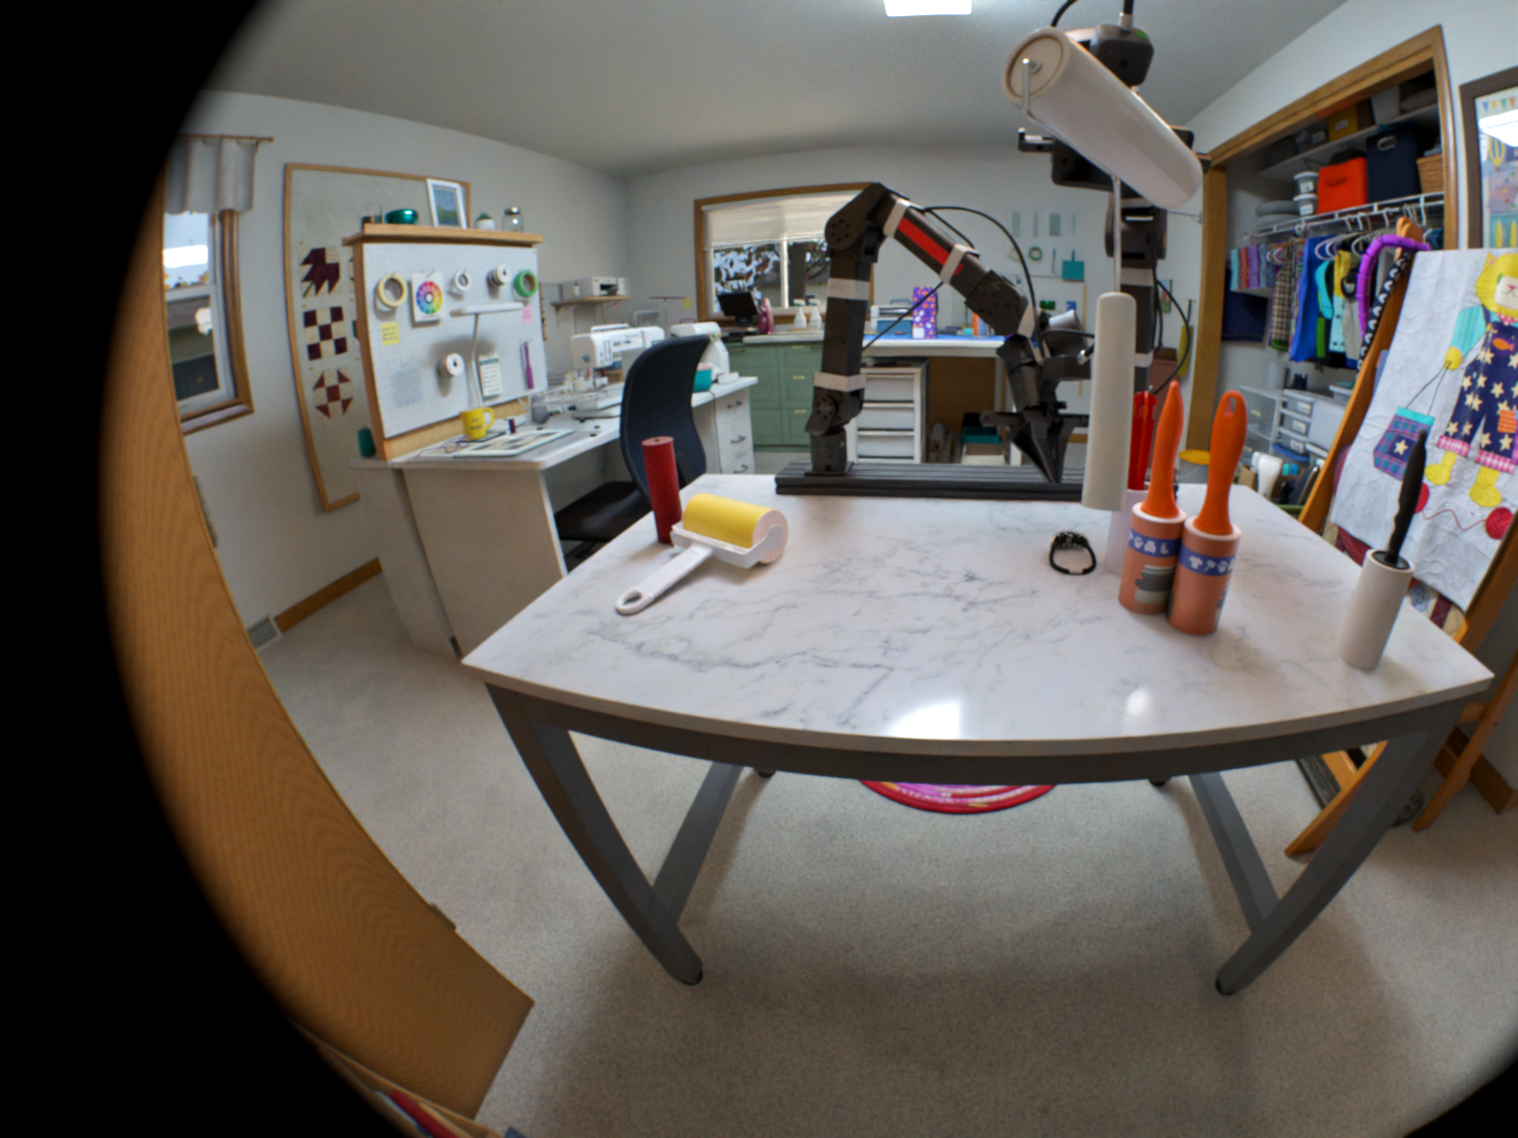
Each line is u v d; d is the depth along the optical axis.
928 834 0.994
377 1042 0.203
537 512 1.165
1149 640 0.451
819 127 3.192
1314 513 1.188
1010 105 2.798
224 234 0.807
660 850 0.894
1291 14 1.272
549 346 3.228
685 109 2.584
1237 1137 0.321
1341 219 1.930
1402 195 1.396
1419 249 0.898
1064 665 0.424
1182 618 0.457
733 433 2.365
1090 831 0.977
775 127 3.116
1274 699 0.355
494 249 1.471
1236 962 0.562
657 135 2.935
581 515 1.479
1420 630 0.408
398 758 0.927
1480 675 0.321
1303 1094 0.348
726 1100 0.437
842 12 1.714
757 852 0.926
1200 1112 0.382
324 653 1.222
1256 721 0.335
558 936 0.647
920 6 1.597
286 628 1.270
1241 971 0.541
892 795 1.091
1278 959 0.604
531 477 1.133
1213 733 0.337
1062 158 0.377
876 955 0.724
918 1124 0.429
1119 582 0.558
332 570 1.577
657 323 4.261
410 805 0.807
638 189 3.867
